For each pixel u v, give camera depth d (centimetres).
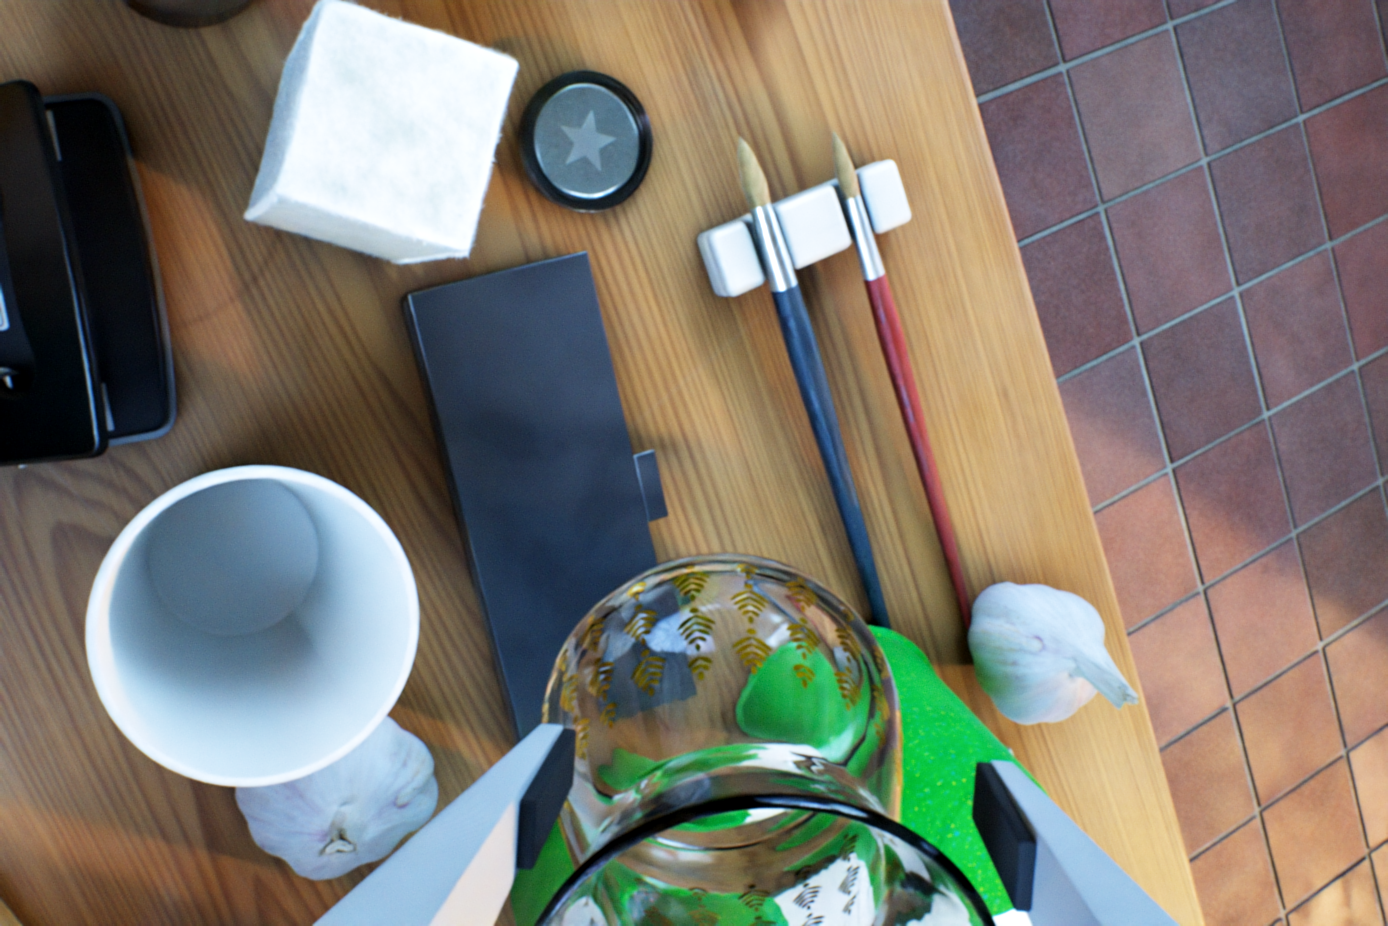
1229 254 152.7
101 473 40.8
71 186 38.5
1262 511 158.8
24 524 40.2
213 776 32.5
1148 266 148.1
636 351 47.1
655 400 47.6
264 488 42.2
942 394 52.2
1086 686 51.4
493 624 44.3
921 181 50.8
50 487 40.3
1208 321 152.3
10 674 40.5
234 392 42.1
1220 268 152.0
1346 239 159.3
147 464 41.3
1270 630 161.5
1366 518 165.7
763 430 49.4
